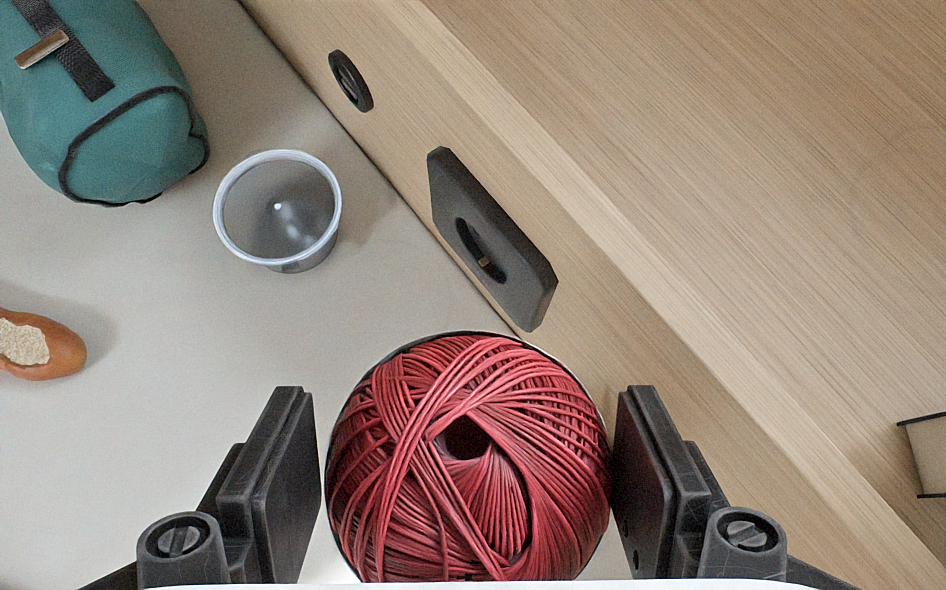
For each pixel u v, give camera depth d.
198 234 0.416
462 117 0.258
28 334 0.370
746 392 0.215
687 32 0.299
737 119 0.285
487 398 0.131
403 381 0.136
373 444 0.127
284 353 0.394
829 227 0.269
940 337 0.256
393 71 0.292
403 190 0.419
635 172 0.274
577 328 0.302
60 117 0.322
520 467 0.125
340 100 0.410
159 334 0.394
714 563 0.095
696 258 0.262
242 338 0.396
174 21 0.470
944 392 0.248
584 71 0.289
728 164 0.277
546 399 0.134
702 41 0.298
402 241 0.421
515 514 0.124
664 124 0.282
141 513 0.360
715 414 0.233
